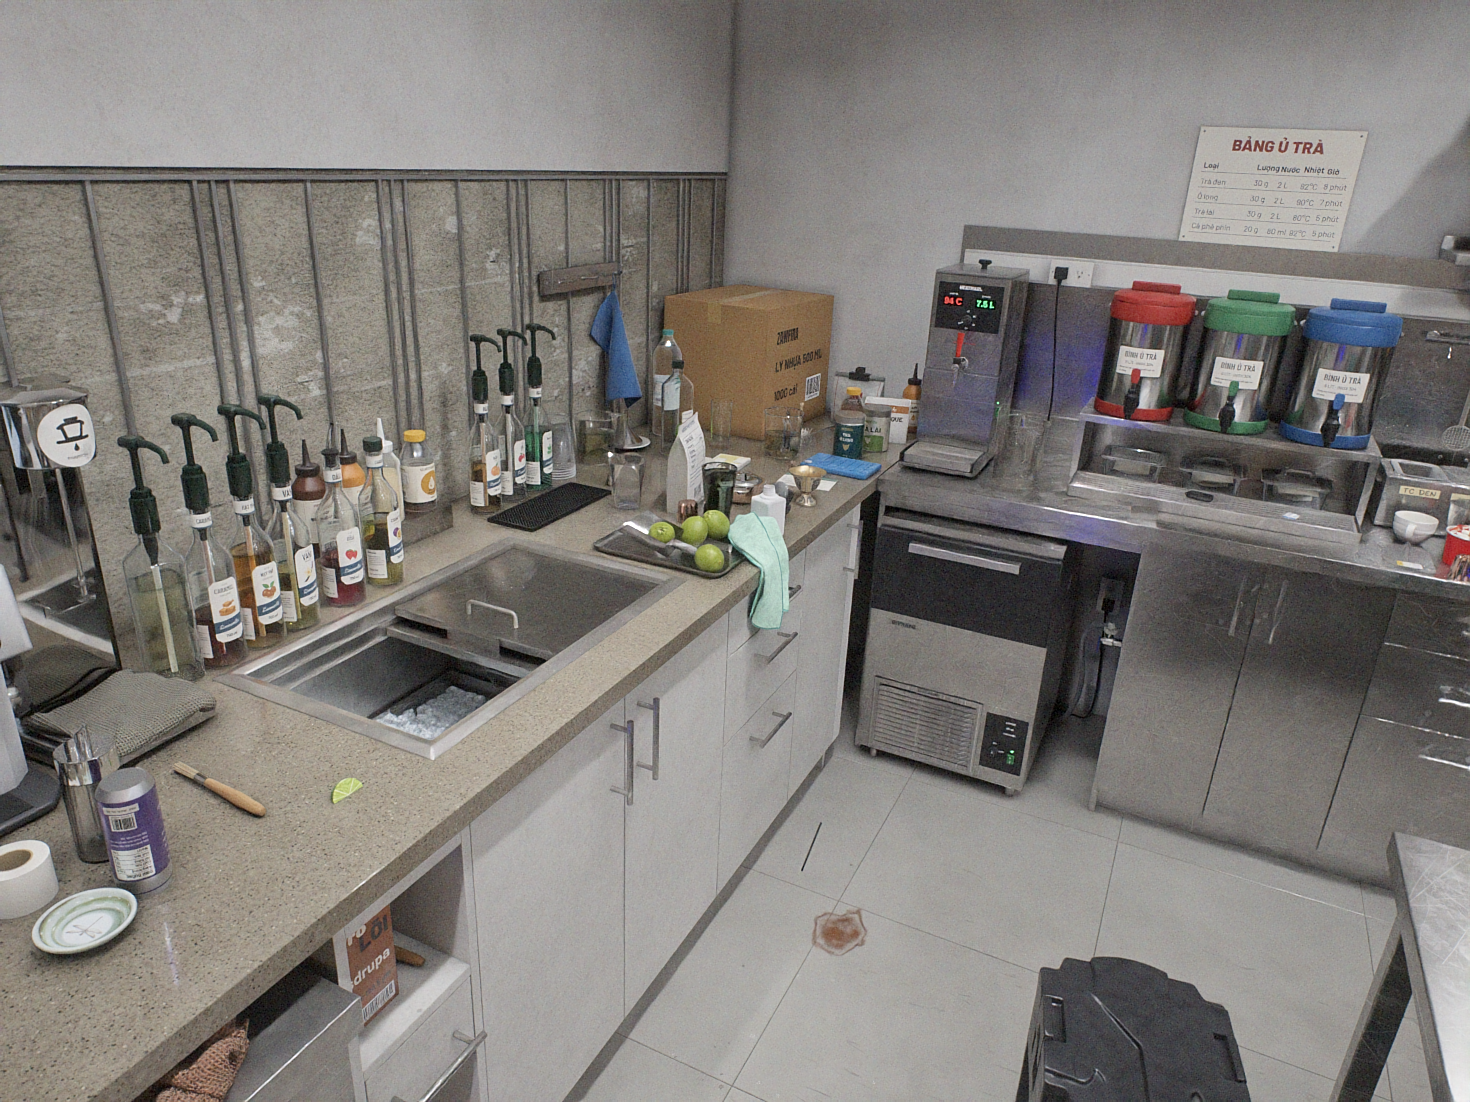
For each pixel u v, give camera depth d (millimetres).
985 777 2901
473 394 2274
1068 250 2965
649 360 3137
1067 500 2625
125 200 1586
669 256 3134
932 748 2955
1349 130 2584
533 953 1620
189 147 1654
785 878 2551
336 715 1506
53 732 1363
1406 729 2421
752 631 2213
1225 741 2625
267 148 1784
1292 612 2451
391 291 2126
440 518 2231
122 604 1719
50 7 1428
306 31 1808
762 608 2153
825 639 2717
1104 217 2900
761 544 2170
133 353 1647
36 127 1443
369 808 1312
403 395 2219
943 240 3121
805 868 2591
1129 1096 1494
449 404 2359
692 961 2276
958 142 3010
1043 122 2892
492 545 2165
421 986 1419
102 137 1527
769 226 3356
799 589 2308
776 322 2984
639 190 2907
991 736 2847
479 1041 1444
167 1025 982
